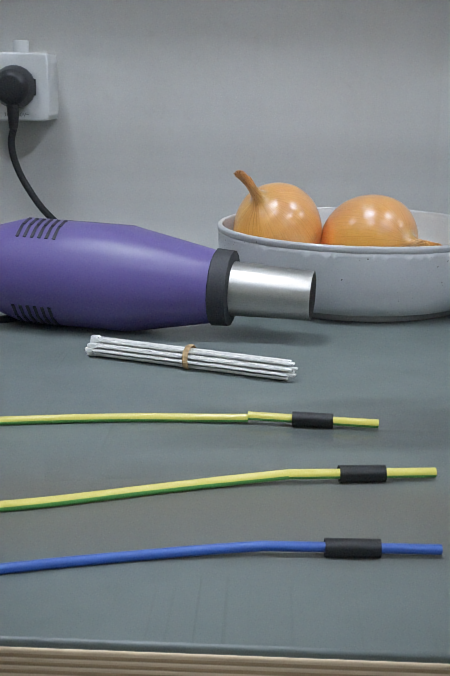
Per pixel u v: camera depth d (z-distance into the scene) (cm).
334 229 86.6
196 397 59.9
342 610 36.2
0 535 41.6
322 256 75.9
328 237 87.1
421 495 46.2
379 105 104.0
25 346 70.6
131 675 34.1
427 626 35.2
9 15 103.5
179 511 44.2
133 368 65.7
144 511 44.1
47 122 106.0
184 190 107.1
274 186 86.9
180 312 71.7
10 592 37.1
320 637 34.5
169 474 48.3
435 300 77.6
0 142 106.7
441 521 43.6
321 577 38.6
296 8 102.0
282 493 46.2
